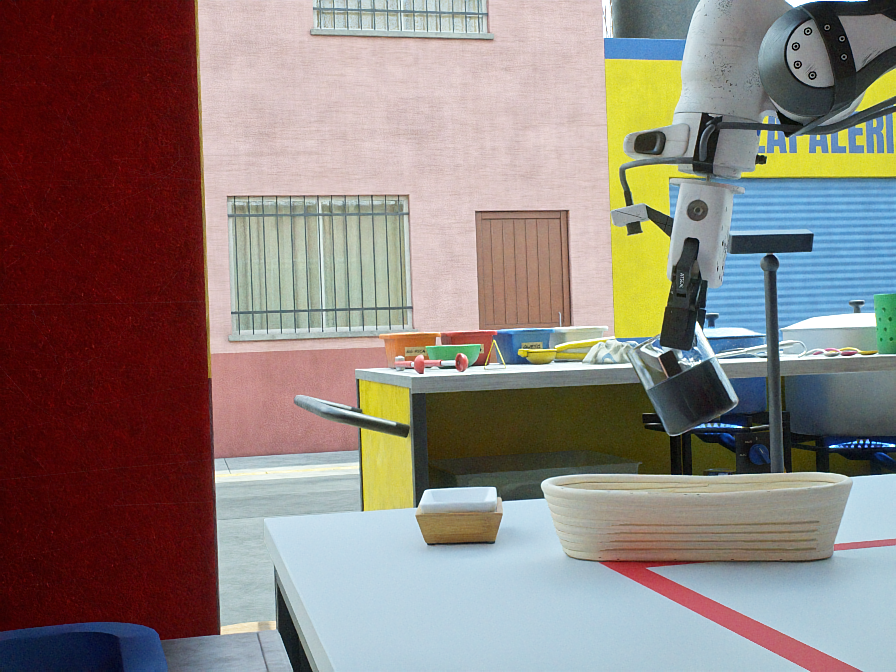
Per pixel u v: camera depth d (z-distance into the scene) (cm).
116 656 42.4
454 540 127.8
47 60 56.1
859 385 245.4
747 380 241.3
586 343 250.1
